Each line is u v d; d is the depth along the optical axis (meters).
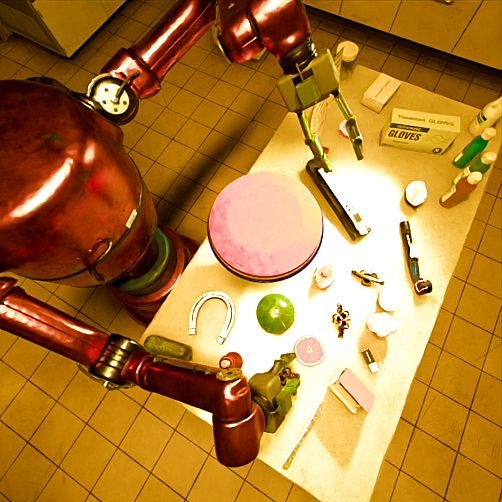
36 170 0.564
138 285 1.202
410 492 1.437
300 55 0.492
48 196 0.561
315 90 0.502
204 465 1.495
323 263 0.991
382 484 1.449
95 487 1.480
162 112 2.232
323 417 0.845
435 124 1.013
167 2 2.628
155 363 0.641
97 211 0.652
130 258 0.889
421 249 0.997
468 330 1.666
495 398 1.555
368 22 2.278
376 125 1.165
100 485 1.482
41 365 1.673
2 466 1.523
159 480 1.480
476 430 1.511
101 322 1.740
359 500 0.781
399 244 1.004
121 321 1.739
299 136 1.159
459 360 1.617
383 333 0.861
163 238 1.265
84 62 2.423
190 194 1.998
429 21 2.083
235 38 0.484
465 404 1.549
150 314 1.547
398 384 0.866
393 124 1.026
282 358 0.728
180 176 2.046
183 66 2.377
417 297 0.946
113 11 2.482
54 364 1.672
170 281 1.326
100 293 1.797
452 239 1.005
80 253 0.686
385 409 0.847
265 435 0.834
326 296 0.955
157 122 2.203
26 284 1.829
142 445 1.531
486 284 1.746
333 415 0.845
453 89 2.219
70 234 0.625
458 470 1.460
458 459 1.474
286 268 0.728
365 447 0.818
